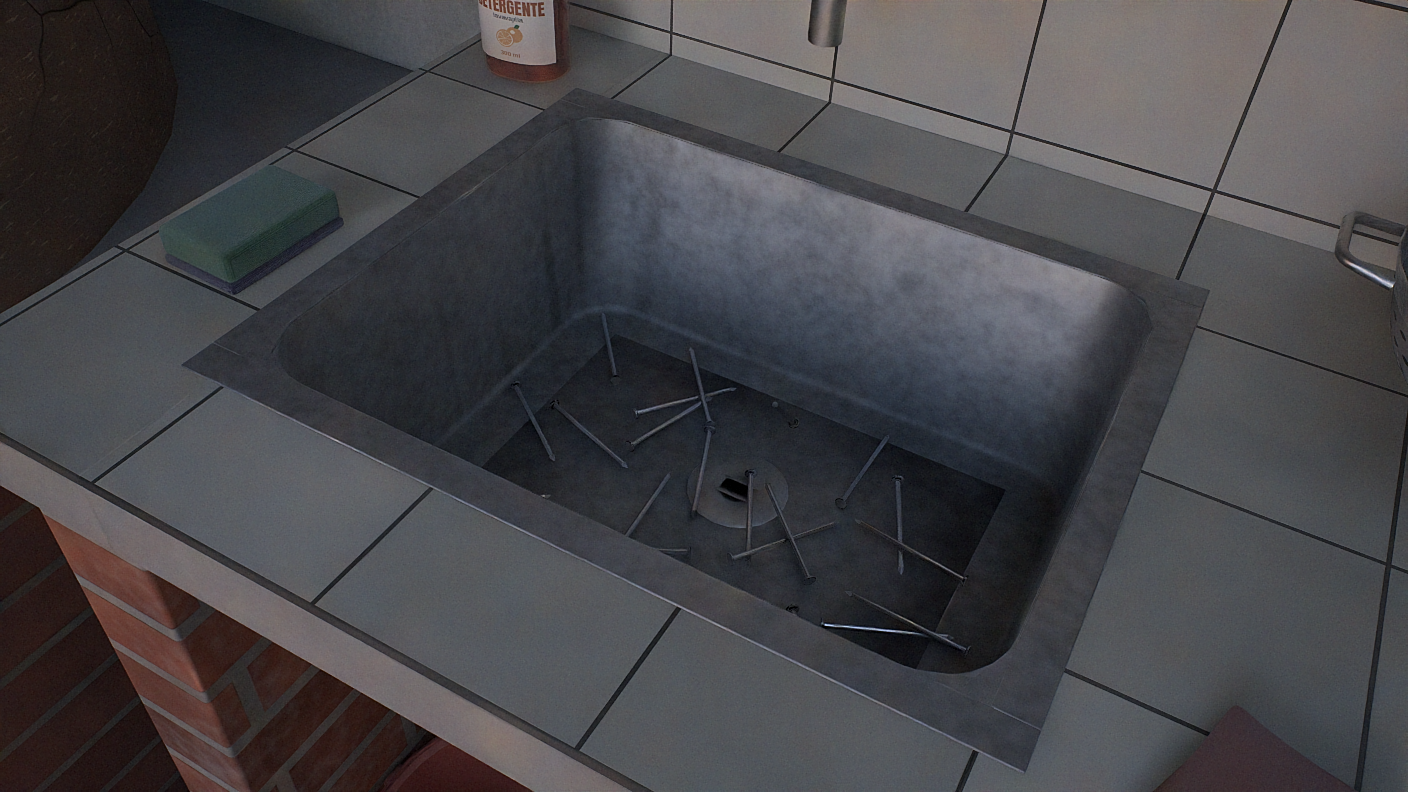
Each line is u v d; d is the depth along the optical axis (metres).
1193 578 0.574
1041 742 0.501
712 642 0.532
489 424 0.882
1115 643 0.542
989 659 0.741
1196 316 0.732
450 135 0.859
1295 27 0.725
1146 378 0.684
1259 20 0.733
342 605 0.538
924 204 0.815
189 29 1.187
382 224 0.766
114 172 0.925
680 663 0.523
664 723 0.500
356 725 1.014
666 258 0.938
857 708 0.510
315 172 0.813
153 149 0.992
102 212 0.911
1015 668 0.527
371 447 0.612
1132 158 0.828
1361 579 0.578
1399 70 0.710
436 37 1.113
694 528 0.813
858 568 0.793
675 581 0.555
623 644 0.529
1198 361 0.701
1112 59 0.793
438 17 1.097
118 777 1.105
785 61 0.923
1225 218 0.820
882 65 0.882
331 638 0.548
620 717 0.501
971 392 0.862
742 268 0.905
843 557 0.800
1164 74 0.782
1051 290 0.782
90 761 1.063
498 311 0.878
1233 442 0.649
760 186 0.854
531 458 0.857
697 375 0.919
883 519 0.828
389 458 0.607
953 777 0.487
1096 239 0.796
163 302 0.698
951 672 0.733
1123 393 0.675
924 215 0.804
